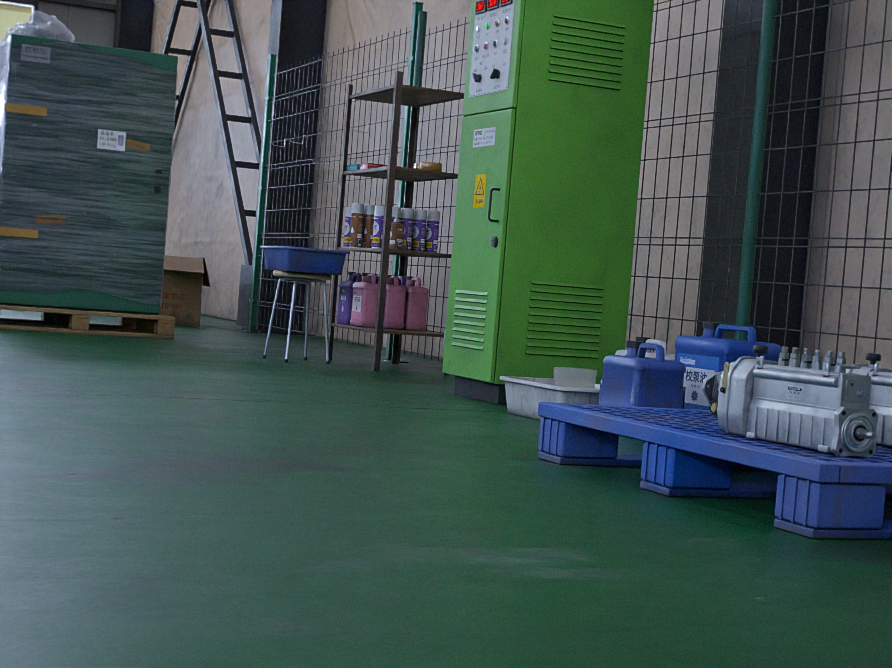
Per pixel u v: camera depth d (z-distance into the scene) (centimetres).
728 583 243.6
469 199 612.2
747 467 418.3
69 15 1650.7
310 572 225.3
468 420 507.5
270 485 314.3
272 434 414.2
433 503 307.0
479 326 596.5
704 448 334.1
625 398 491.8
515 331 588.2
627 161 602.8
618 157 601.1
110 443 364.6
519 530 281.0
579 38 590.8
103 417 423.5
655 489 352.3
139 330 949.0
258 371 672.8
